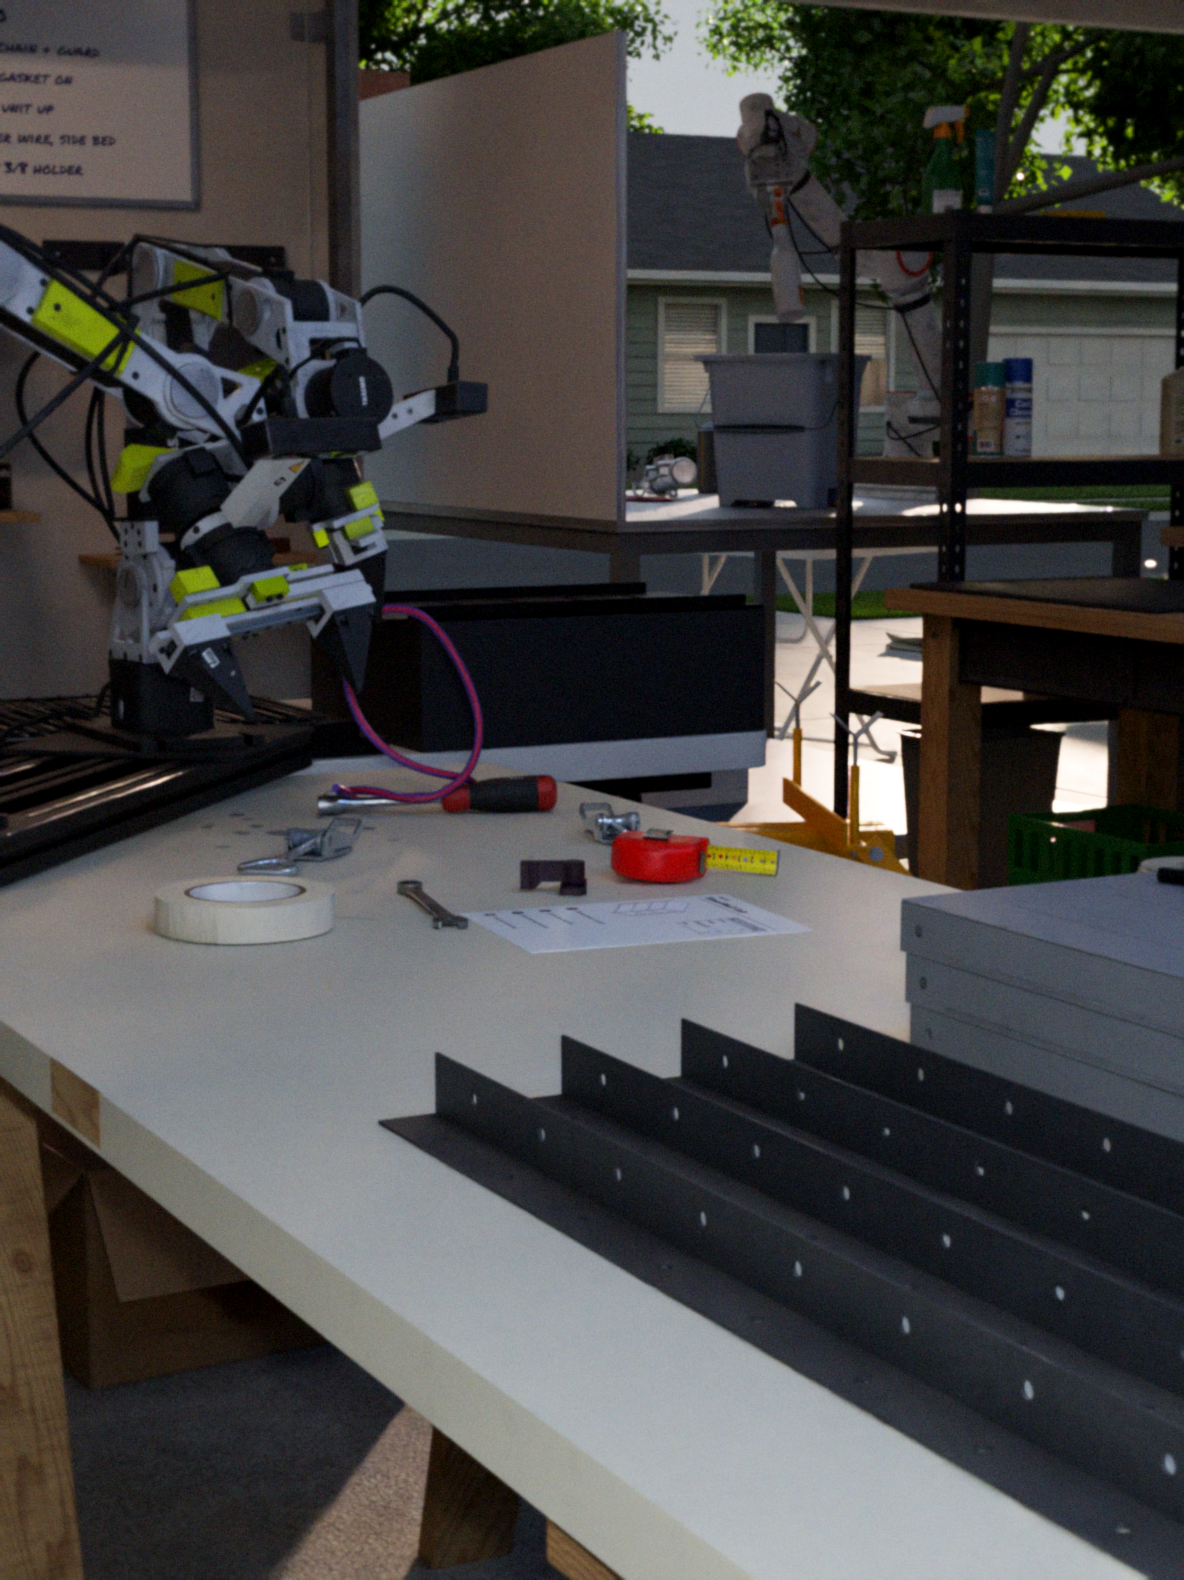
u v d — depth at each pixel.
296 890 1.899
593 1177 1.230
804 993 1.674
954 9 6.550
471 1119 1.346
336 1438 2.986
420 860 2.162
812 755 6.973
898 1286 1.011
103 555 5.710
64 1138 3.413
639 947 1.816
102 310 1.940
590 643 3.171
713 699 3.260
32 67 5.569
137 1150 1.380
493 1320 1.077
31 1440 2.070
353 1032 1.571
